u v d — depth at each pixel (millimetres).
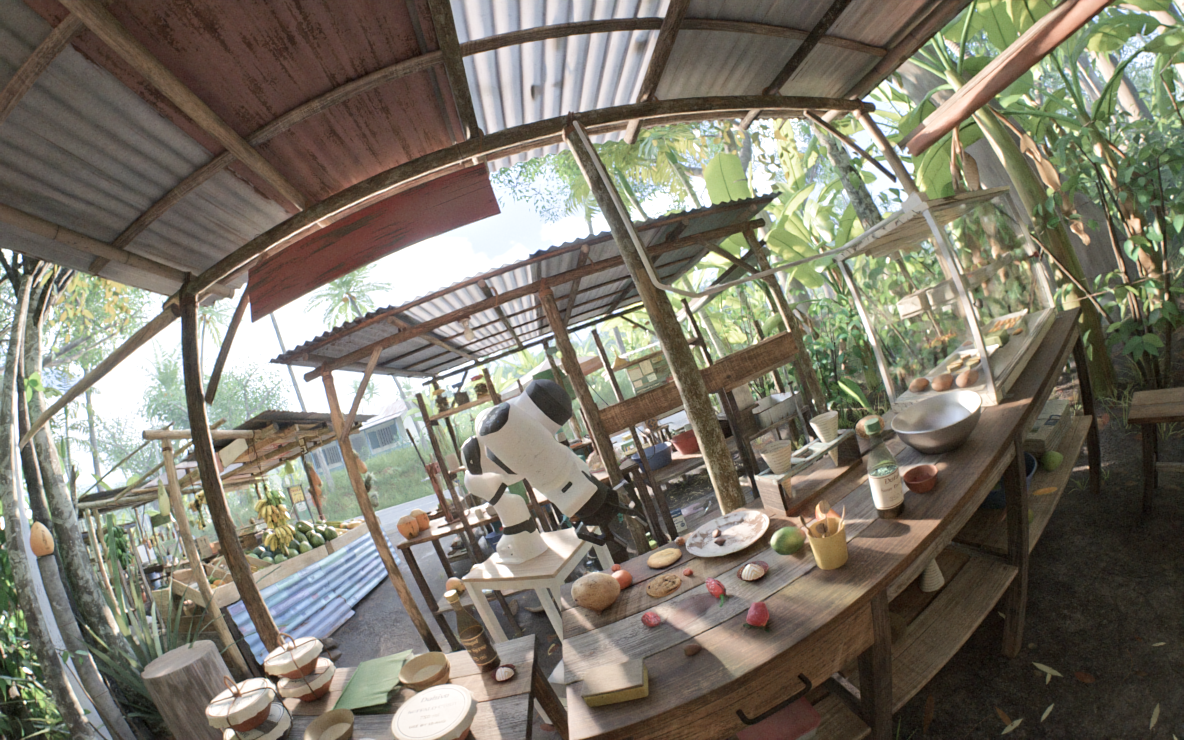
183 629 1230
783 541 575
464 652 775
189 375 861
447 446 15270
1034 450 674
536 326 4233
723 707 344
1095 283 659
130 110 323
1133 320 516
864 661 401
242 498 16431
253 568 2024
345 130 870
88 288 2919
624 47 949
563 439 3596
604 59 988
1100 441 650
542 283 2132
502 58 863
